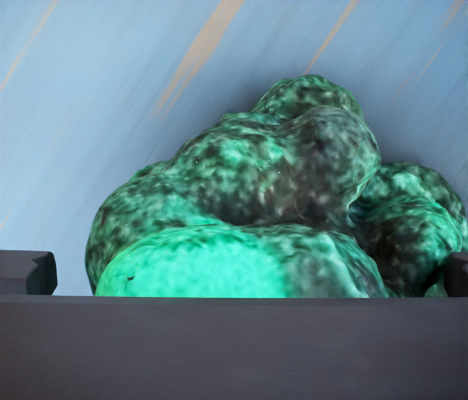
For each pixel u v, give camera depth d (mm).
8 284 116
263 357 66
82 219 180
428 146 171
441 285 143
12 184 179
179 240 109
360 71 169
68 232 181
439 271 132
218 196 126
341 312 75
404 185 161
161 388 61
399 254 131
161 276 106
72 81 173
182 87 172
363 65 168
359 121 142
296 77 170
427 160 171
